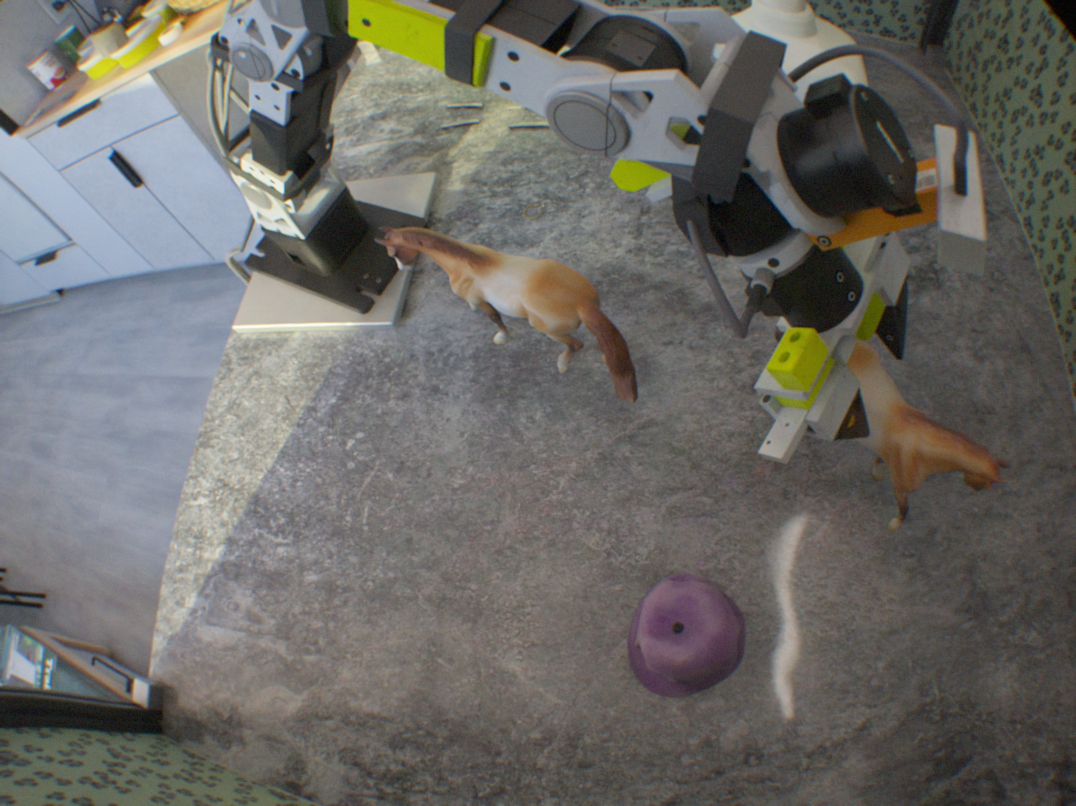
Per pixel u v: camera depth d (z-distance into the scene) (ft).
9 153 3.878
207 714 1.694
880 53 0.687
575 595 1.629
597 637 1.574
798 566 1.525
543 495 1.753
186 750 1.621
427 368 1.993
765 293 1.015
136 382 5.902
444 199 2.270
